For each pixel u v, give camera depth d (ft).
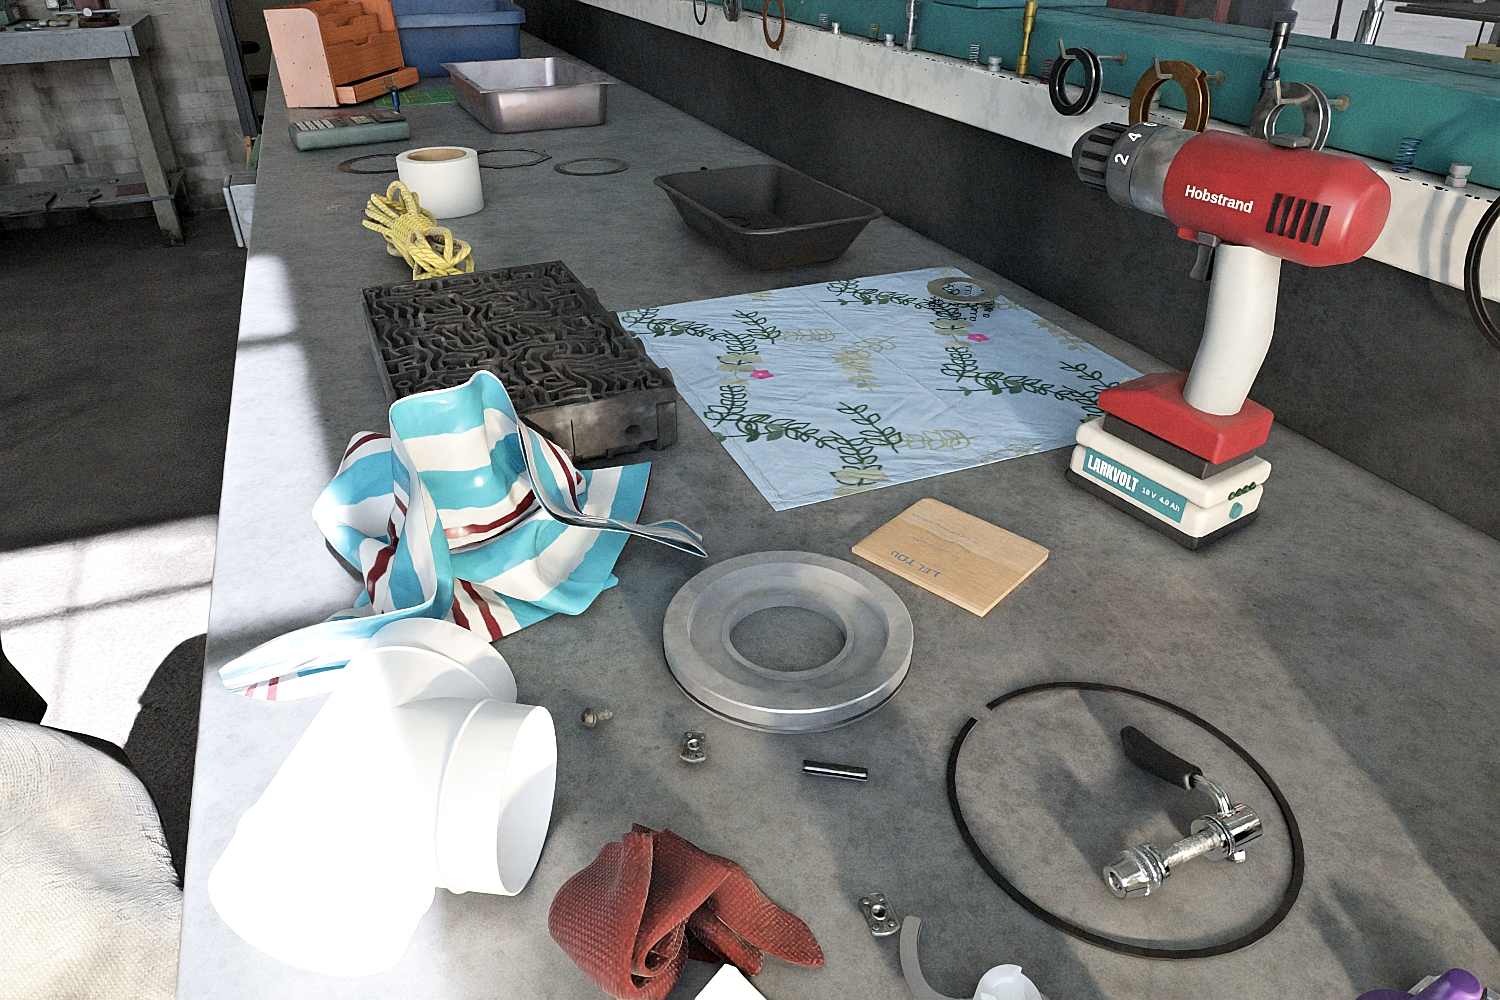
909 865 1.399
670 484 2.315
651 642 1.820
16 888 1.343
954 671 1.757
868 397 2.725
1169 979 1.246
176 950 1.437
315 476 2.334
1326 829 1.453
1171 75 2.499
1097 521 2.191
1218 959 1.270
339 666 1.708
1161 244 2.876
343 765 1.210
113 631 6.373
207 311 11.438
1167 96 2.753
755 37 5.042
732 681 1.655
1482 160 2.007
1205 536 2.082
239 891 1.223
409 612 1.477
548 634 1.837
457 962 1.261
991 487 2.316
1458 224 2.001
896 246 3.954
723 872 1.271
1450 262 2.033
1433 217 2.046
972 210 3.723
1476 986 0.646
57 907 1.358
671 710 1.666
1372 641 1.834
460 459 1.790
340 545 1.723
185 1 13.802
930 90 3.687
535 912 1.327
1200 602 1.936
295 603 1.909
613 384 2.378
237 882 1.220
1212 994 1.228
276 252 3.843
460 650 1.430
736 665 1.738
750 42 5.112
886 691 1.666
